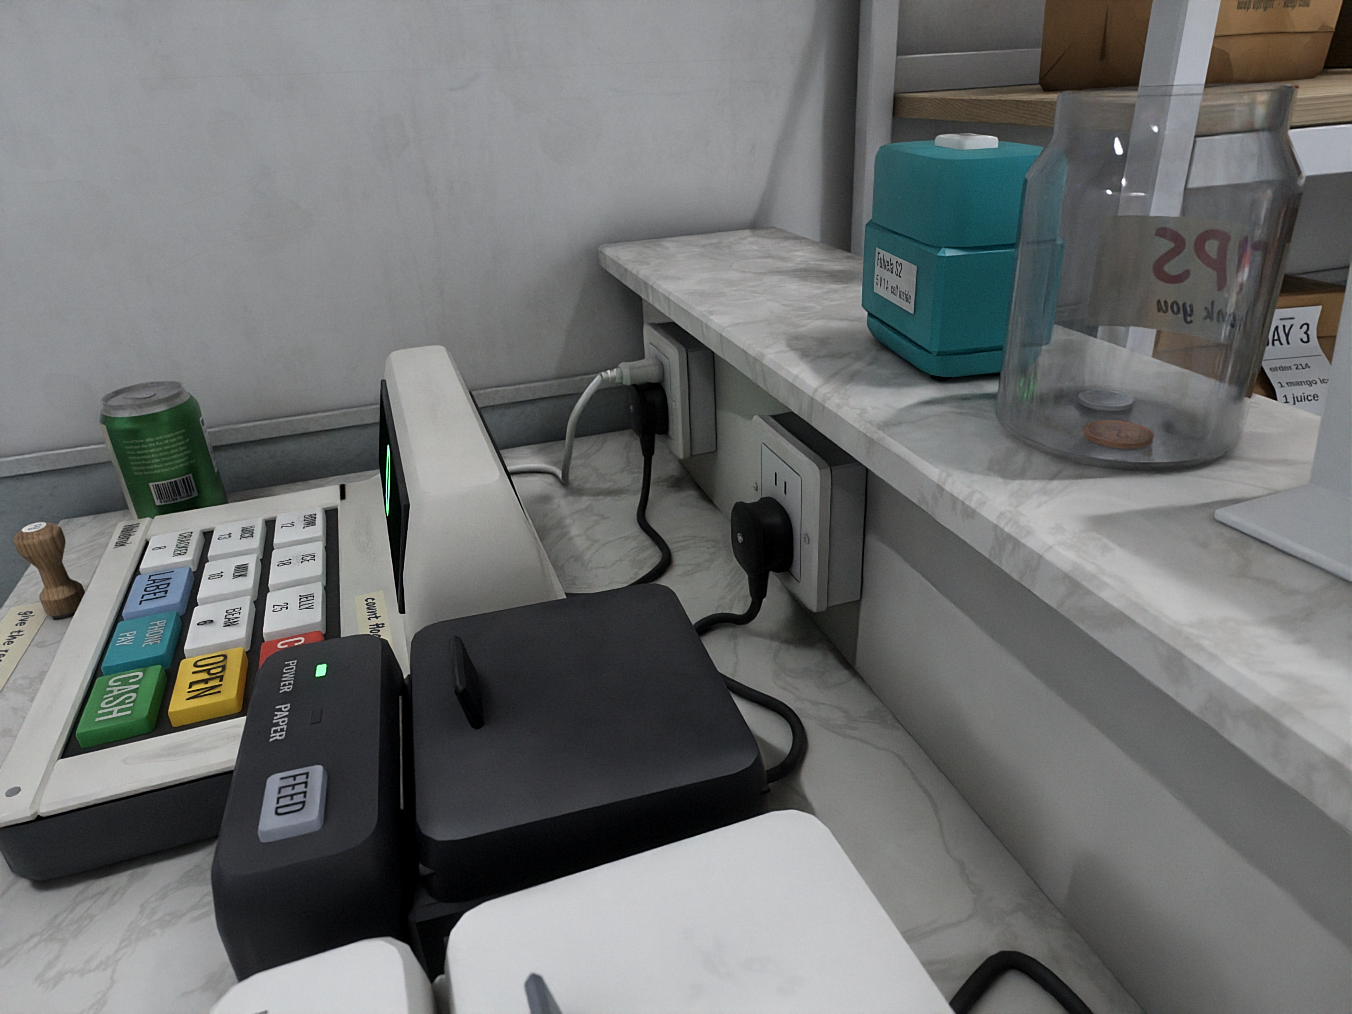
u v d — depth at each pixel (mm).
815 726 468
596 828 278
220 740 410
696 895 242
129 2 628
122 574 556
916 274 408
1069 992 323
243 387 756
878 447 363
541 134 746
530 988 199
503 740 302
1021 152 375
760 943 228
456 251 763
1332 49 827
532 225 773
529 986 200
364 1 670
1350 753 192
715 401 660
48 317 692
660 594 380
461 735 305
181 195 685
